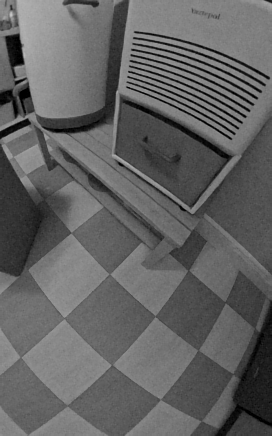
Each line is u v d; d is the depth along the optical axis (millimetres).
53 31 235
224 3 81
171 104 254
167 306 663
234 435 221
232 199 624
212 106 210
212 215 764
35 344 473
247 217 613
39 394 353
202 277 761
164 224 423
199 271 777
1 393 298
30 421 261
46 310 563
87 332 551
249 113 178
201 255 828
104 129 623
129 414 370
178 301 681
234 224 690
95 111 552
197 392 443
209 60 159
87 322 574
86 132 598
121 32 415
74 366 461
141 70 235
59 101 440
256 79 137
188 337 593
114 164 512
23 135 1140
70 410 342
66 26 234
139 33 177
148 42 185
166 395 434
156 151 320
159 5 123
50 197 859
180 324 624
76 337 531
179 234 414
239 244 727
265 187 478
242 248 721
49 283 627
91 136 592
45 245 714
